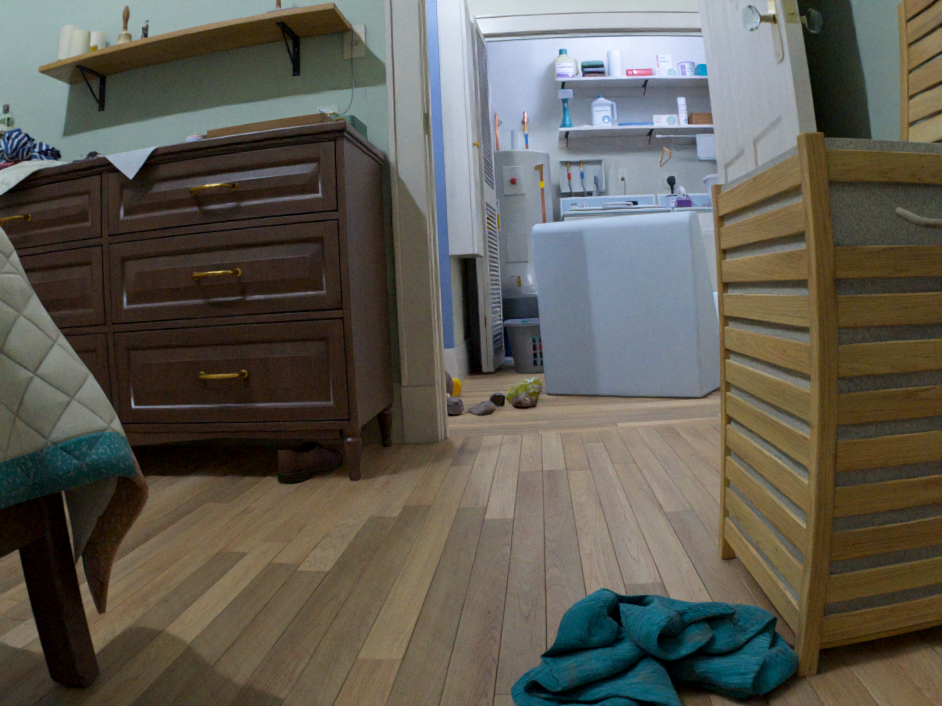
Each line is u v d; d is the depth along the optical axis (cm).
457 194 351.4
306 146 172.2
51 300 181.1
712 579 102.7
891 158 66.2
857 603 70.4
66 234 179.2
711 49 197.8
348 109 210.7
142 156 173.3
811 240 67.7
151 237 177.3
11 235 181.5
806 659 70.2
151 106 224.4
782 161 75.0
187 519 146.4
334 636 91.7
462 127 348.9
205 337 177.6
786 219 75.6
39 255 180.4
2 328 64.9
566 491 159.1
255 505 157.5
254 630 93.2
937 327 67.7
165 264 177.6
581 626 75.6
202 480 181.7
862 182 67.4
